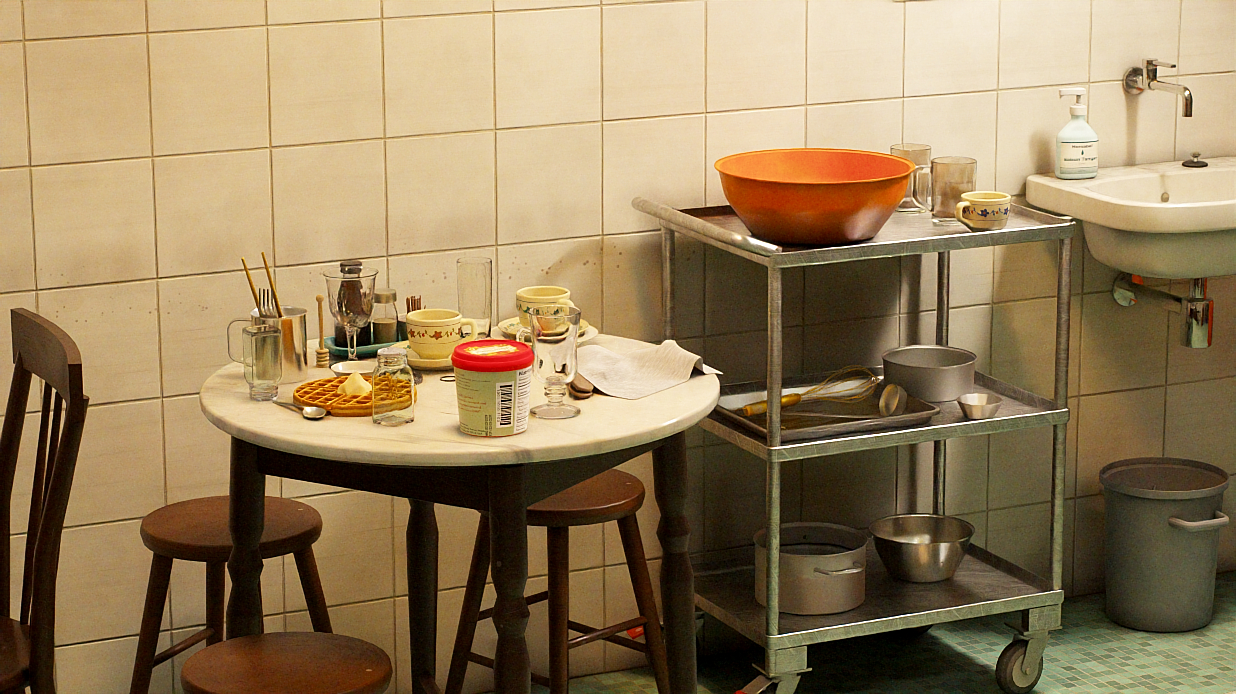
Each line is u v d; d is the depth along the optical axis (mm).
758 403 5227
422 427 4181
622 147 5227
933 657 5505
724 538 5478
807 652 5535
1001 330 5644
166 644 5053
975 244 5041
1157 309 5789
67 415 4030
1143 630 5642
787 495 5517
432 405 4301
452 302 5149
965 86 5500
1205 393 5880
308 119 4969
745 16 5277
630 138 5230
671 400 4322
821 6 5338
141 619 5024
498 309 5189
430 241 5108
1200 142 5751
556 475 4244
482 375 4103
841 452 5014
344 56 4973
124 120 4835
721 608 5177
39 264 4824
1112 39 5617
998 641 5590
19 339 4313
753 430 5123
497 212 5150
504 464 4117
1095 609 5771
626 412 4256
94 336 4888
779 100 5340
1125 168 5650
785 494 5515
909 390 5339
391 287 5094
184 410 4980
